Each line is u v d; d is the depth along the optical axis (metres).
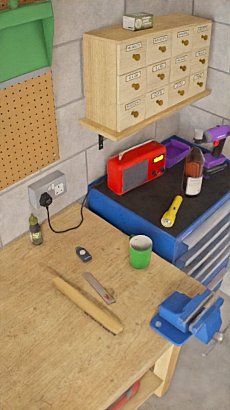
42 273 1.312
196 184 1.480
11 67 1.003
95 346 1.092
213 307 1.050
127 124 1.339
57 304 1.211
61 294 1.243
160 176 1.654
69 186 1.544
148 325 1.149
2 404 0.930
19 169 1.271
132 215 1.457
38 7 0.928
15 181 1.282
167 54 1.320
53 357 1.059
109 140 1.600
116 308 1.201
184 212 1.470
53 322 1.156
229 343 2.042
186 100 1.545
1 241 1.393
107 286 1.270
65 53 1.212
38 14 0.937
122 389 1.000
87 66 1.272
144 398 1.587
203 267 1.658
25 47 1.010
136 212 1.471
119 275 1.308
